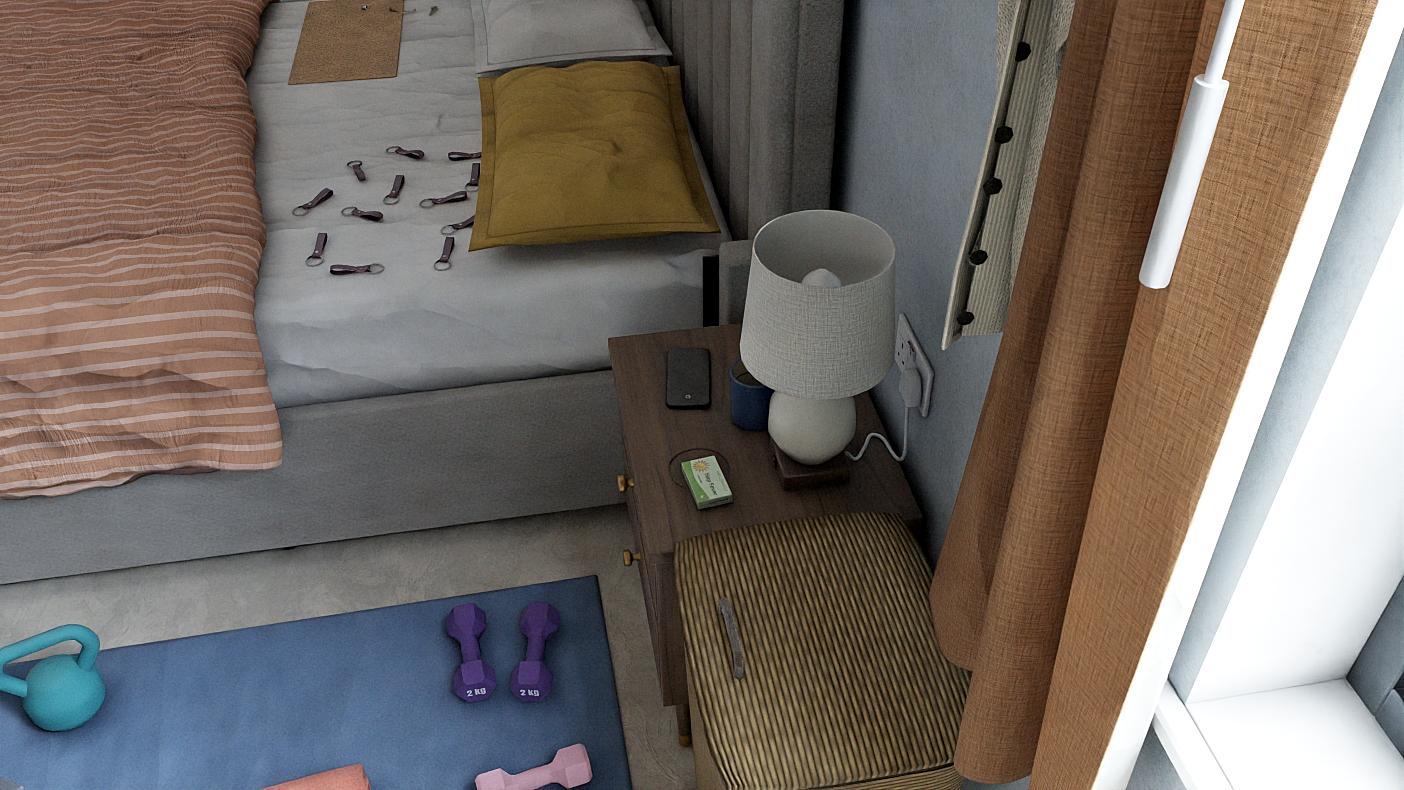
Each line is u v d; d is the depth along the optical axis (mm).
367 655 2232
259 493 2286
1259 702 1084
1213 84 629
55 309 1998
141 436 2077
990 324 1241
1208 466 735
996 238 1163
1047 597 973
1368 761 1036
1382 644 1045
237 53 2761
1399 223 750
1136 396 768
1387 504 941
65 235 2163
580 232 2153
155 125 2475
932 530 1773
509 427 2291
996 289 1206
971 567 1148
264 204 2372
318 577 2389
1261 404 821
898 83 1683
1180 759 1045
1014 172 1115
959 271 1193
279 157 2520
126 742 2090
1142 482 788
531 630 2214
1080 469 878
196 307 2026
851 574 1584
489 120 2493
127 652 2241
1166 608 946
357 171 2446
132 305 2019
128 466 2100
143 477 2211
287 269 2192
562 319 2216
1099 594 863
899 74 1674
